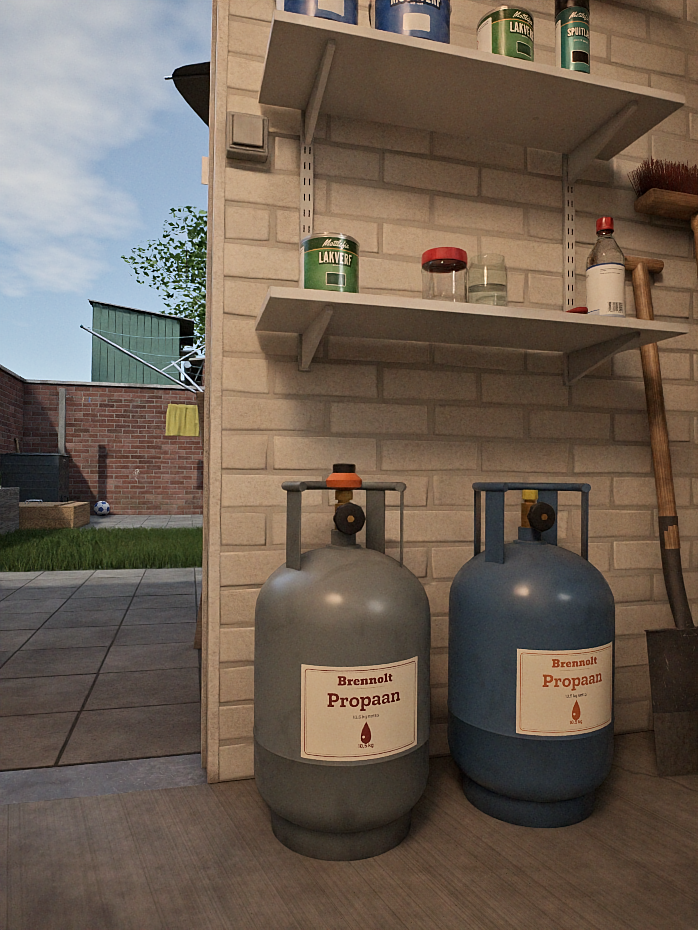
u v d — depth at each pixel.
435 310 1.043
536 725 1.011
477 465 1.337
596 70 1.427
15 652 2.032
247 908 0.834
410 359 1.298
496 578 1.066
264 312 1.063
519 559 1.083
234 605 1.198
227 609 1.195
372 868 0.926
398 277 1.293
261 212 1.220
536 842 0.994
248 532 1.207
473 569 1.121
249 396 1.213
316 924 0.805
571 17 1.152
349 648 0.918
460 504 1.324
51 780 1.181
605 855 0.958
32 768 1.227
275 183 1.228
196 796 1.132
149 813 1.071
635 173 1.450
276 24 0.988
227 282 1.201
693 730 1.234
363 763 0.919
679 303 1.477
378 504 1.146
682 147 1.487
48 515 6.423
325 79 1.085
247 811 1.083
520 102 1.192
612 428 1.427
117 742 1.352
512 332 1.193
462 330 1.181
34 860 0.930
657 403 1.354
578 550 1.396
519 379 1.363
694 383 1.490
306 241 1.074
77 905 0.833
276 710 0.953
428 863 0.939
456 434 1.323
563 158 1.389
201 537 5.732
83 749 1.314
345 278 1.065
